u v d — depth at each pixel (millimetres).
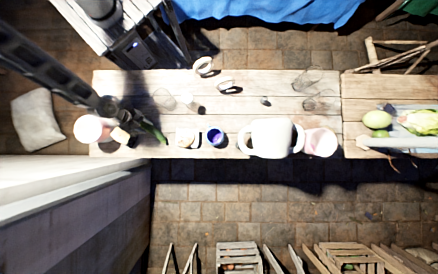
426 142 501
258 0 1141
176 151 730
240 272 1399
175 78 746
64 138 1481
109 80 748
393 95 767
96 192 826
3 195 457
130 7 701
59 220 628
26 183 516
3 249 455
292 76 743
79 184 670
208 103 739
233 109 737
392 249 1437
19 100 1398
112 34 743
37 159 1150
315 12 1240
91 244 790
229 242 1464
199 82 745
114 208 971
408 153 753
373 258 1237
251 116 735
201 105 739
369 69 1468
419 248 1425
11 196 476
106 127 642
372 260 1216
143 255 1428
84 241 748
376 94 768
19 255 493
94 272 806
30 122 1381
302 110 735
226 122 734
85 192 674
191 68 1414
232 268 1447
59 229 627
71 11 703
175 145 731
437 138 478
